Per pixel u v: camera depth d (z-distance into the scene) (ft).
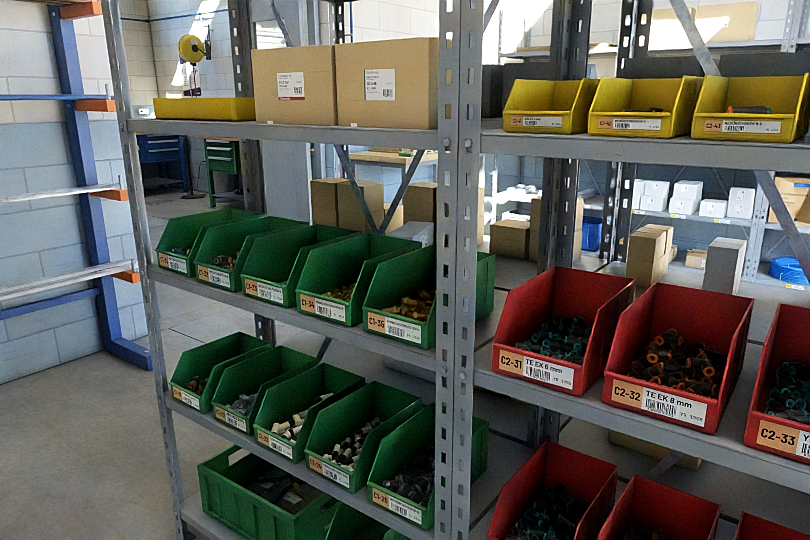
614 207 4.998
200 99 4.258
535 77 4.376
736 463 2.448
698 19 12.569
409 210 5.929
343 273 4.301
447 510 3.517
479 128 2.796
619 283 3.391
